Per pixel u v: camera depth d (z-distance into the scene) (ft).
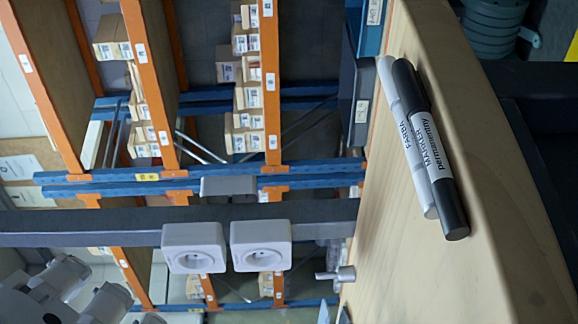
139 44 5.081
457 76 1.040
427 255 1.121
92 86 7.467
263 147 6.669
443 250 1.008
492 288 0.763
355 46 5.723
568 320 0.680
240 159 6.858
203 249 2.031
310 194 10.066
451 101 0.991
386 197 1.526
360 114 6.245
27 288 0.469
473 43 5.850
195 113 7.997
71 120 6.575
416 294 1.214
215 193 2.170
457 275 0.926
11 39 4.905
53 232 2.118
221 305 10.066
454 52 1.093
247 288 11.535
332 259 10.002
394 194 1.423
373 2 5.011
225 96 7.749
